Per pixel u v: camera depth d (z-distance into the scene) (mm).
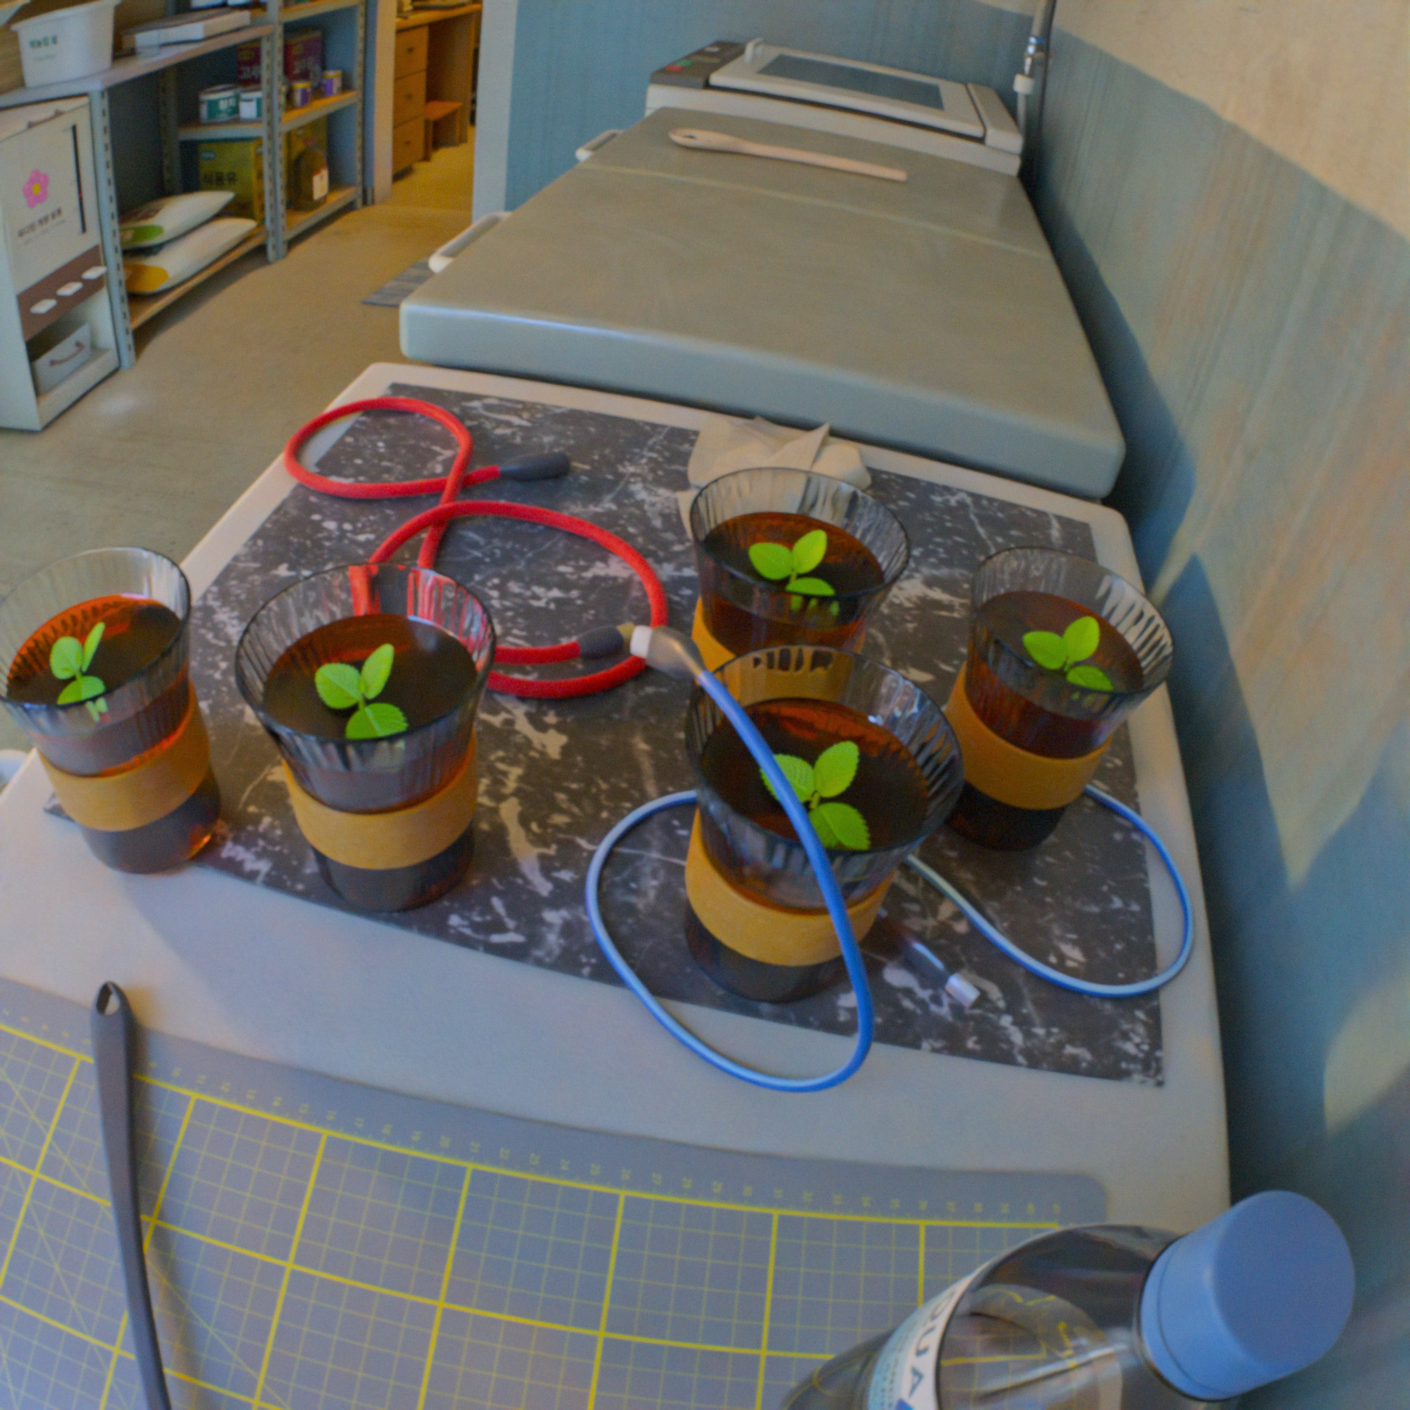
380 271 2923
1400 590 387
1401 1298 254
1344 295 455
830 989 368
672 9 1763
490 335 708
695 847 334
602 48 1851
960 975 365
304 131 2992
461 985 356
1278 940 446
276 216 2870
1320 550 474
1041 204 1421
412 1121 313
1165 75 801
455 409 634
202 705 431
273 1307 259
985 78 1741
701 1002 359
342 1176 295
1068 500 649
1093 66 1120
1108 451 672
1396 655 385
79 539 1843
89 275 2058
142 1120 294
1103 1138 333
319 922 366
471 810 360
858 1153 325
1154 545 755
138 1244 254
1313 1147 356
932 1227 304
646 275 769
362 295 2775
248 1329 251
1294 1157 369
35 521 1876
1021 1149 329
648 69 1873
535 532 545
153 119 2626
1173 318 763
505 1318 270
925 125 1369
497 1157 309
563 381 742
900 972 376
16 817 375
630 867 398
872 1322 279
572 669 473
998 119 1372
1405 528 386
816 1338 274
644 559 526
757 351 686
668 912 385
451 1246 284
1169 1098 346
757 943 328
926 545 579
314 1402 239
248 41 2712
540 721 448
